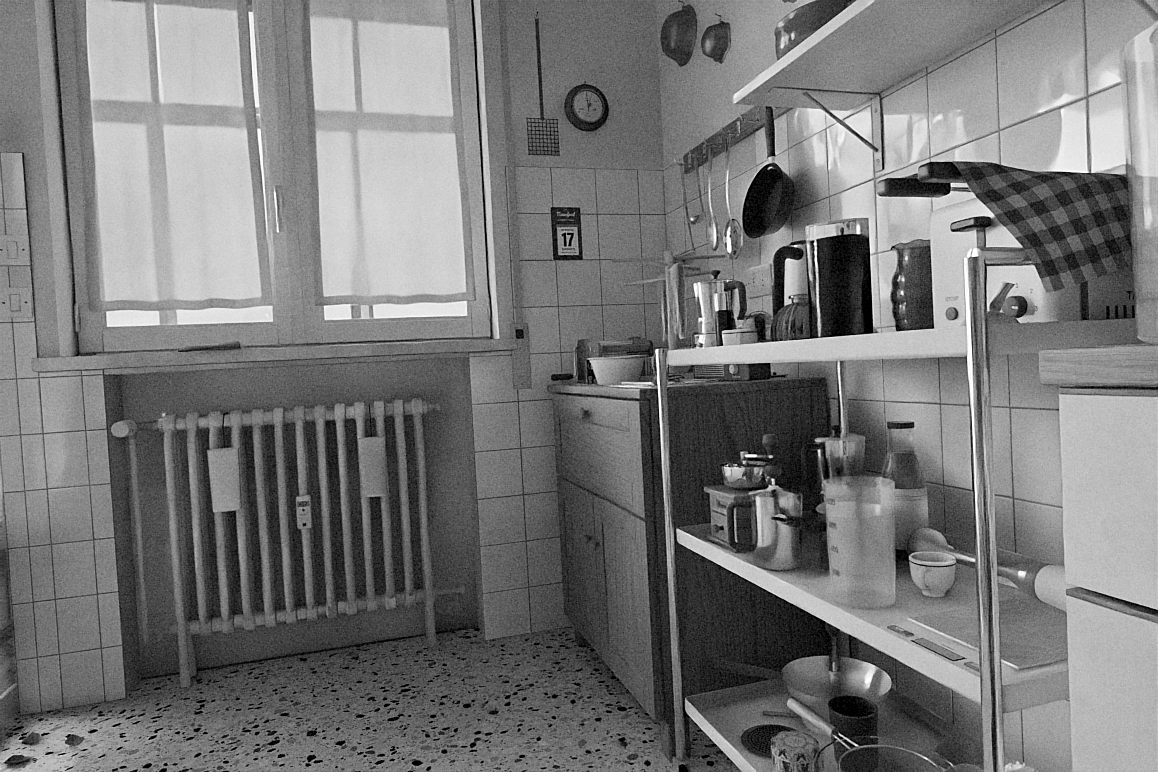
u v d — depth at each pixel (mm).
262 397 2234
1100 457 594
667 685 1530
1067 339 719
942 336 741
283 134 2211
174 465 2054
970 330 682
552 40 2344
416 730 1741
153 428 2065
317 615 2188
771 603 1601
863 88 1396
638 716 1751
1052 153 1086
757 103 1447
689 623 1544
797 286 1357
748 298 1963
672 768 1521
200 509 2075
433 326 2358
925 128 1324
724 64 2028
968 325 684
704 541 1415
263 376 2234
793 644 1618
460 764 1580
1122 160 988
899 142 1388
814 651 1634
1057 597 921
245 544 2104
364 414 2218
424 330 2350
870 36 1165
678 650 1429
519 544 2321
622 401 1604
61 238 2015
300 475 2144
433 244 2344
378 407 2229
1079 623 621
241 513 2098
